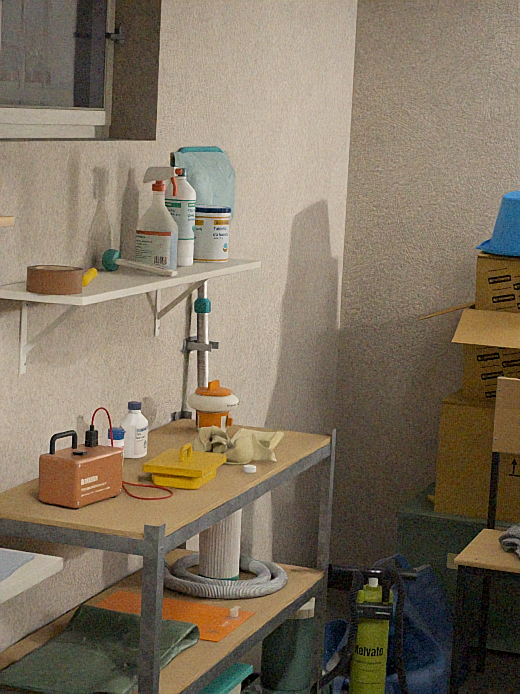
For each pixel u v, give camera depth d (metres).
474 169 5.465
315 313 5.428
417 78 5.495
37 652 3.496
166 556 4.324
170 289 4.246
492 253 5.059
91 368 3.843
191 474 3.527
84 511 3.321
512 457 5.094
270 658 4.520
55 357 3.661
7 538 3.527
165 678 3.404
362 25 5.538
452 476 5.169
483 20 5.394
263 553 5.160
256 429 4.255
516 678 4.975
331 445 4.193
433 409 5.616
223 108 4.473
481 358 5.138
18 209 3.432
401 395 5.650
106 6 3.987
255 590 3.984
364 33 5.539
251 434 3.865
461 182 5.486
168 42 4.080
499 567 4.546
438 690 4.734
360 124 5.583
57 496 3.334
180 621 3.623
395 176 5.563
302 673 4.520
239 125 4.600
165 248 3.818
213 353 4.581
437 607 5.021
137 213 4.004
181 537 3.279
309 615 4.492
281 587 4.061
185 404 4.421
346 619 5.478
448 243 5.527
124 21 4.057
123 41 4.051
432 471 5.644
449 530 5.147
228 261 4.166
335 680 4.802
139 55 4.054
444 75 5.462
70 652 3.508
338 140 5.483
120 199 3.904
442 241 5.533
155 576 3.171
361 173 5.603
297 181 5.123
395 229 5.585
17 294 3.314
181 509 3.377
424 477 5.657
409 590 5.002
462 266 5.520
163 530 3.178
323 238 5.431
